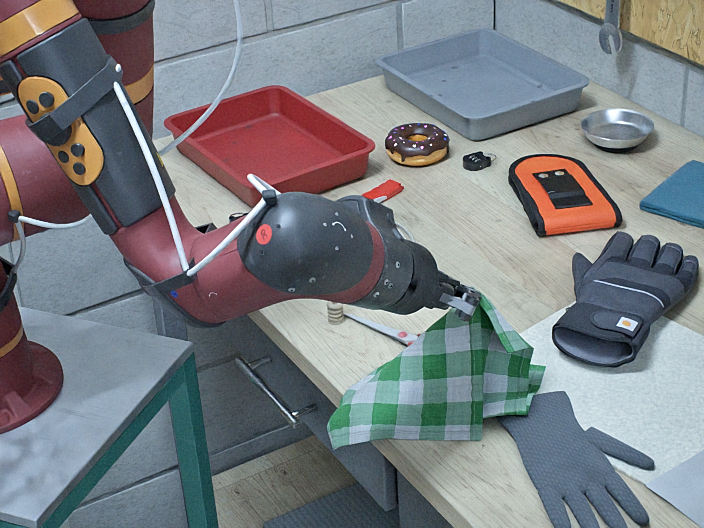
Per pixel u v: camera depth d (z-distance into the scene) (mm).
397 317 1647
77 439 1613
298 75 2264
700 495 1338
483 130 2037
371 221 1264
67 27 1178
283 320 1654
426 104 2127
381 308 1294
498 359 1513
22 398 1670
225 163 2023
